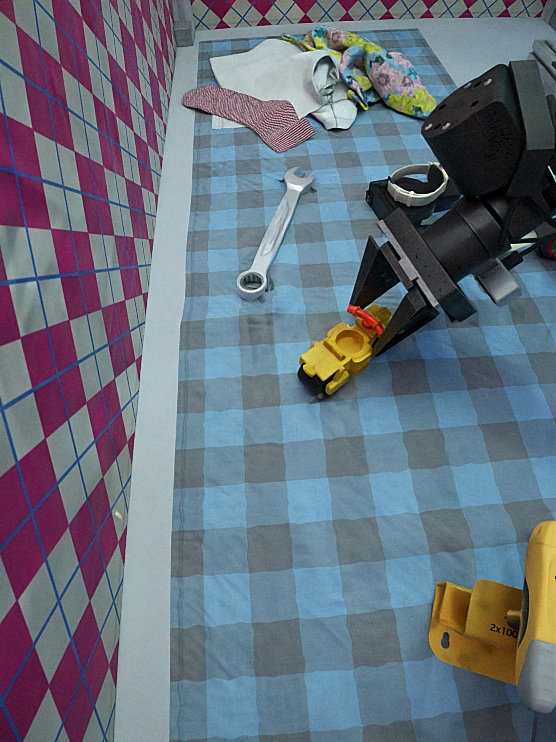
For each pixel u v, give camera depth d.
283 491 0.409
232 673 0.335
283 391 0.462
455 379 0.465
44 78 0.299
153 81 0.650
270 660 0.339
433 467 0.417
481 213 0.326
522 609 0.239
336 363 0.424
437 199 0.576
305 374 0.437
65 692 0.258
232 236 0.583
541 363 0.472
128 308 0.457
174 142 0.701
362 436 0.435
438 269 0.338
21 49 0.269
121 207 0.458
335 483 0.411
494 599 0.280
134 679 0.335
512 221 0.322
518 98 0.273
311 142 0.689
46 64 0.303
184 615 0.357
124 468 0.405
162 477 0.419
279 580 0.370
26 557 0.236
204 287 0.539
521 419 0.439
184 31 0.857
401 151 0.672
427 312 0.394
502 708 0.317
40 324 0.276
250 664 0.338
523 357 0.476
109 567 0.347
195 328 0.503
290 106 0.720
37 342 0.270
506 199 0.318
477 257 0.342
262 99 0.750
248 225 0.593
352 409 0.448
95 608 0.314
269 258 0.544
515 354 0.479
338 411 0.448
